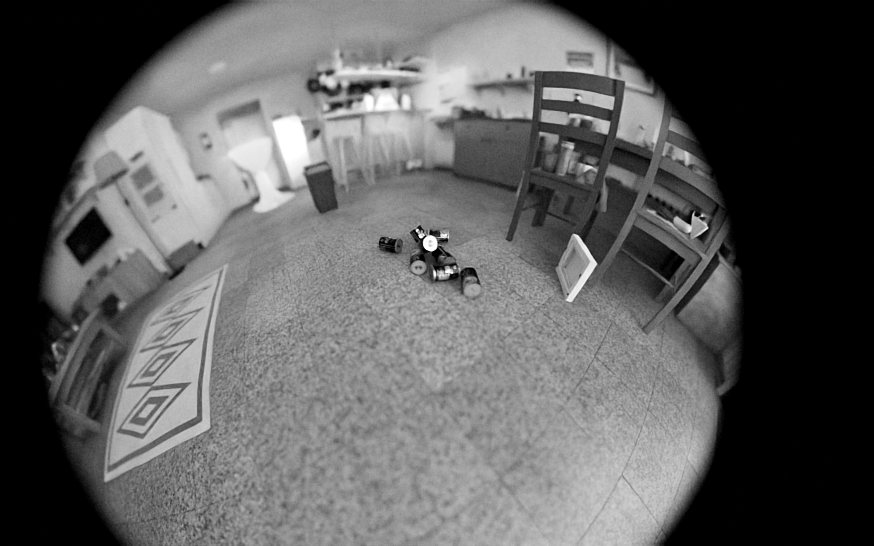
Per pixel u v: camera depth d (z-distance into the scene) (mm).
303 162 3122
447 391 547
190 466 403
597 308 662
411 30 1292
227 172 2809
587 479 300
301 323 802
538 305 720
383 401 549
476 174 2173
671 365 392
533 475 353
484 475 381
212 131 2126
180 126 1680
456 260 984
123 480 282
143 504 255
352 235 1333
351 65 2165
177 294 1222
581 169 613
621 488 242
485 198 1719
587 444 359
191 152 2131
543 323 657
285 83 2203
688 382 312
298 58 1627
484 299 776
